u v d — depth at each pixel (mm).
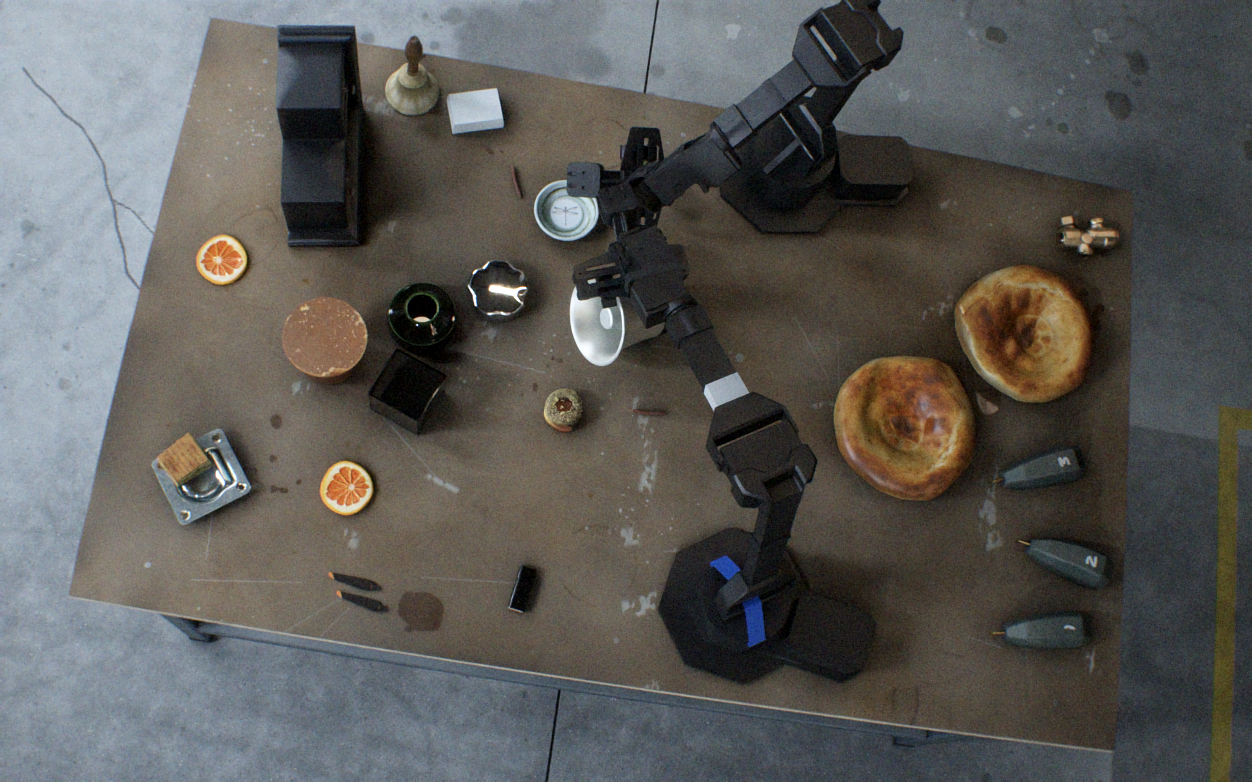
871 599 2036
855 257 2182
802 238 2178
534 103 2177
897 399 2098
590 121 2182
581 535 2003
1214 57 3361
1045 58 3284
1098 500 2128
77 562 1893
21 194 2846
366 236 2080
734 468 1619
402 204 2102
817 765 2757
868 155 2172
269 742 2625
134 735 2592
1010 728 2012
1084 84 3280
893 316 2163
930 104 3203
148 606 1891
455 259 2090
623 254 1765
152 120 2931
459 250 2094
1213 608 2964
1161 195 3227
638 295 1713
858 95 3182
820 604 1967
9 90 2905
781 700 1978
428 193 2112
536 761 2685
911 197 2224
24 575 2642
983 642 2042
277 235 2061
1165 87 3314
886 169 2169
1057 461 2083
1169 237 3199
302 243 2051
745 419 1650
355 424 2001
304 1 3055
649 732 2730
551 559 1988
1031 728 2016
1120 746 2852
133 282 2830
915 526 2076
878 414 2088
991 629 2049
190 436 1914
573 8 3141
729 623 1914
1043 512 2110
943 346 2161
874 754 2778
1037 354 2157
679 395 2080
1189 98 3316
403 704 2680
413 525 1974
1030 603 2068
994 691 2024
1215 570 2989
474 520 1988
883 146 2180
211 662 2649
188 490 1927
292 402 1997
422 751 2660
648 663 1967
